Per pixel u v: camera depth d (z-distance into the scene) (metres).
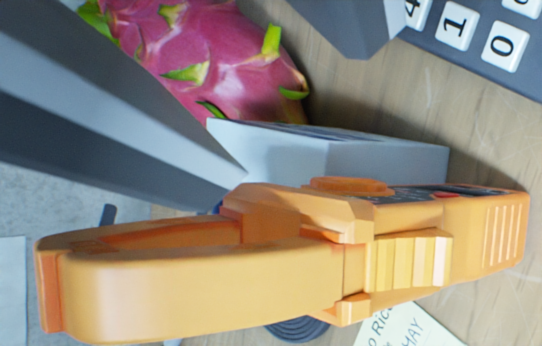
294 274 0.124
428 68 0.269
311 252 0.127
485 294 0.268
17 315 0.415
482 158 0.258
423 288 0.174
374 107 0.294
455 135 0.266
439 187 0.240
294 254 0.123
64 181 0.401
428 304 0.291
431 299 0.290
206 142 0.057
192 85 0.272
